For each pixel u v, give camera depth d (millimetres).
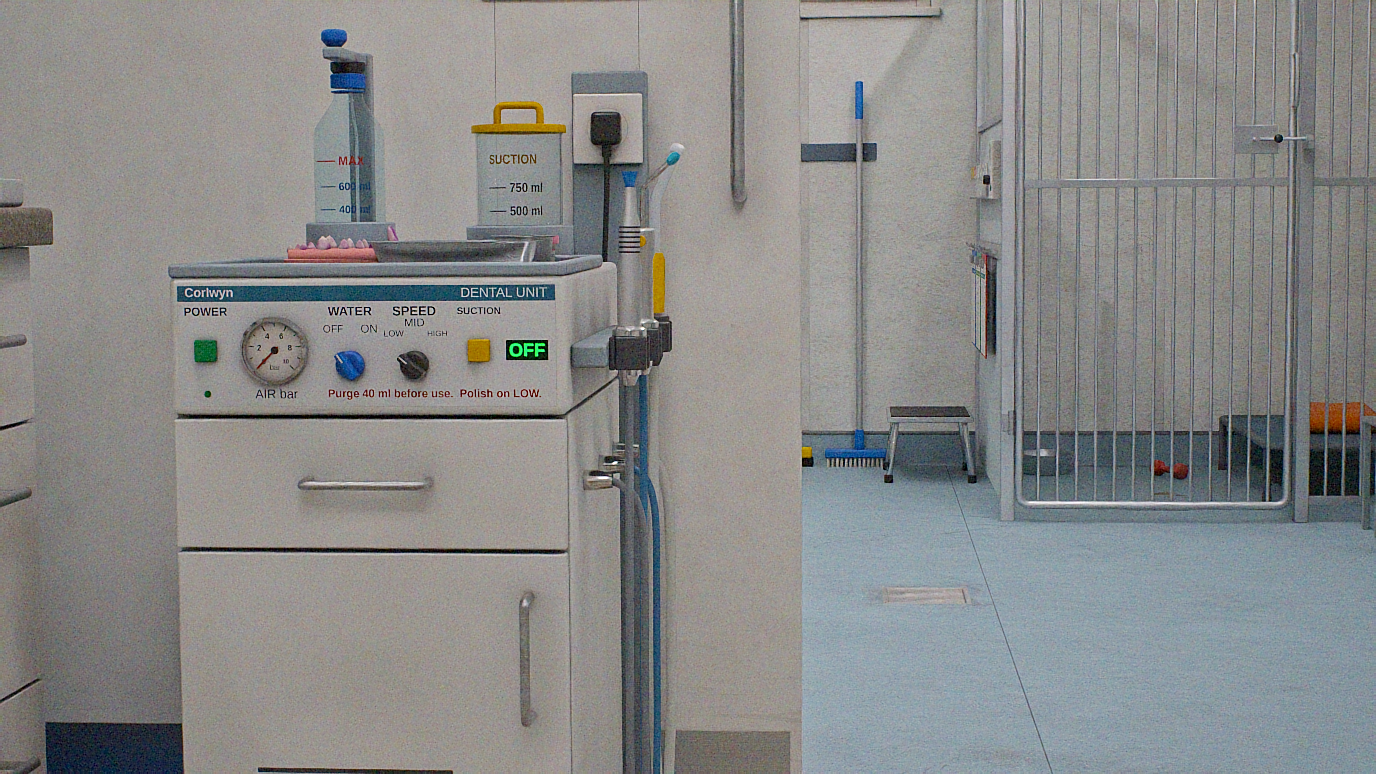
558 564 2058
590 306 2228
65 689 2710
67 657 2707
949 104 7142
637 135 2505
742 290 2593
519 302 2040
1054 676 3988
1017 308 5871
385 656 2081
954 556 5357
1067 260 7151
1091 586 4922
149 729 2704
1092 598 4773
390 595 2075
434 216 2619
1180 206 7104
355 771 2092
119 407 2673
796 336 2592
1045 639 4327
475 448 2056
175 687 2697
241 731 2100
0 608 2112
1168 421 7167
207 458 2080
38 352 2676
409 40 2603
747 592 2624
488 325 2044
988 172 6649
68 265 2664
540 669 2068
